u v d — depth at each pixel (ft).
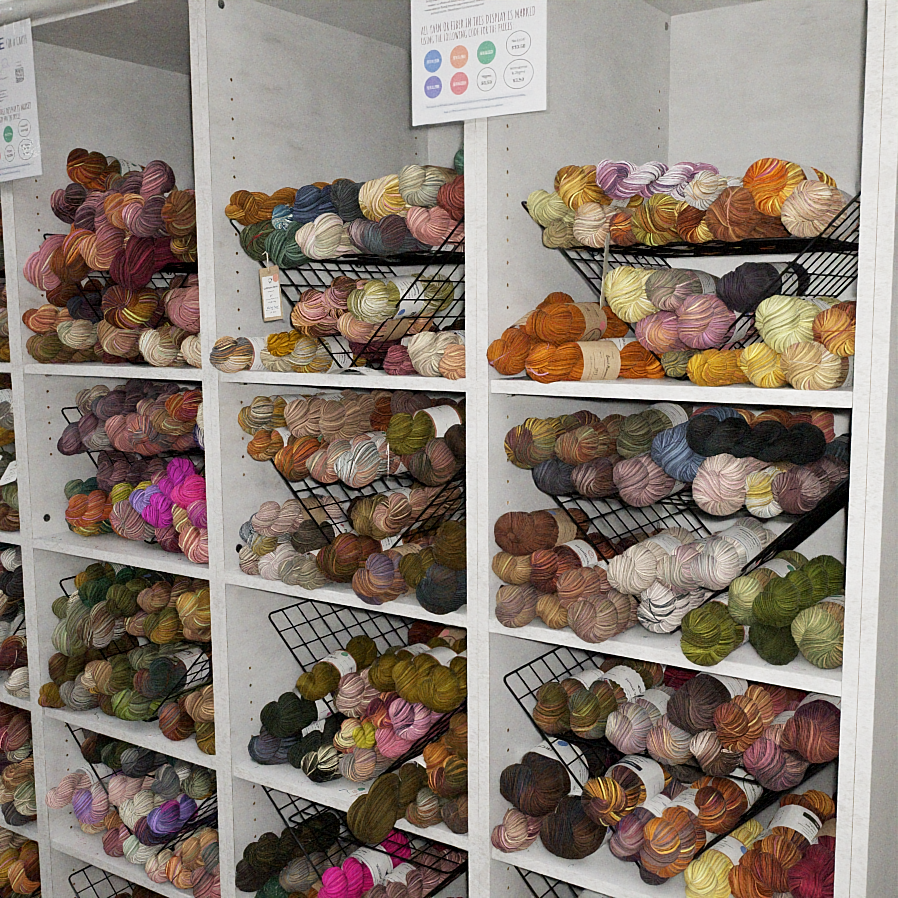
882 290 4.129
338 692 6.356
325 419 5.905
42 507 7.333
